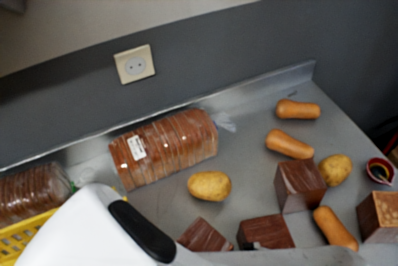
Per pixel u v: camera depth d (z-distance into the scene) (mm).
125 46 647
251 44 794
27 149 726
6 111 625
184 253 111
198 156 758
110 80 693
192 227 582
